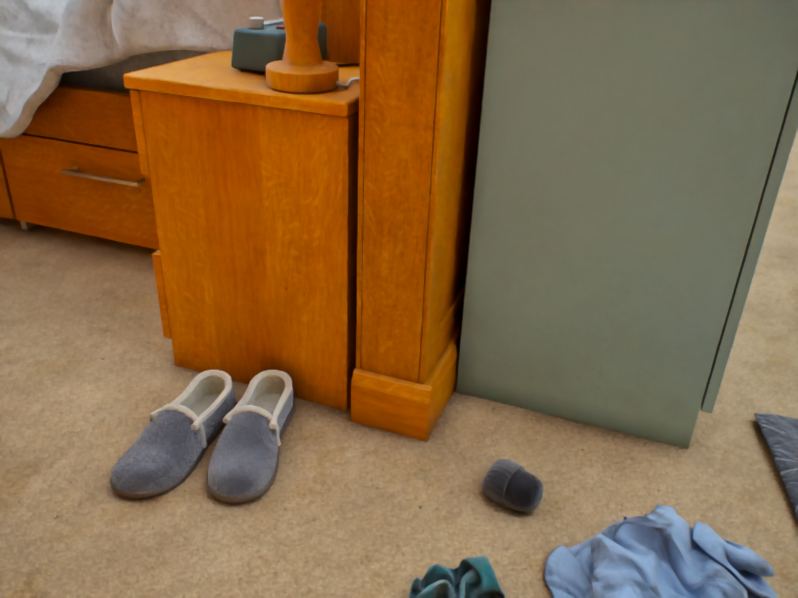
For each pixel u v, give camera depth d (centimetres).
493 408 126.9
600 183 105.3
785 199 234.6
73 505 102.5
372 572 94.0
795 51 89.7
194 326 128.8
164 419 110.0
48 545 95.9
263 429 109.9
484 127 108.0
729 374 139.7
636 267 108.8
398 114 97.1
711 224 102.2
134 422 119.6
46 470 108.6
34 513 100.9
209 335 128.5
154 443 108.0
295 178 108.0
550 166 106.9
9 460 110.3
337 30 132.6
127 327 146.8
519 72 102.7
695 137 98.0
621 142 101.8
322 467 111.6
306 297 116.9
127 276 167.2
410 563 95.5
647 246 106.9
